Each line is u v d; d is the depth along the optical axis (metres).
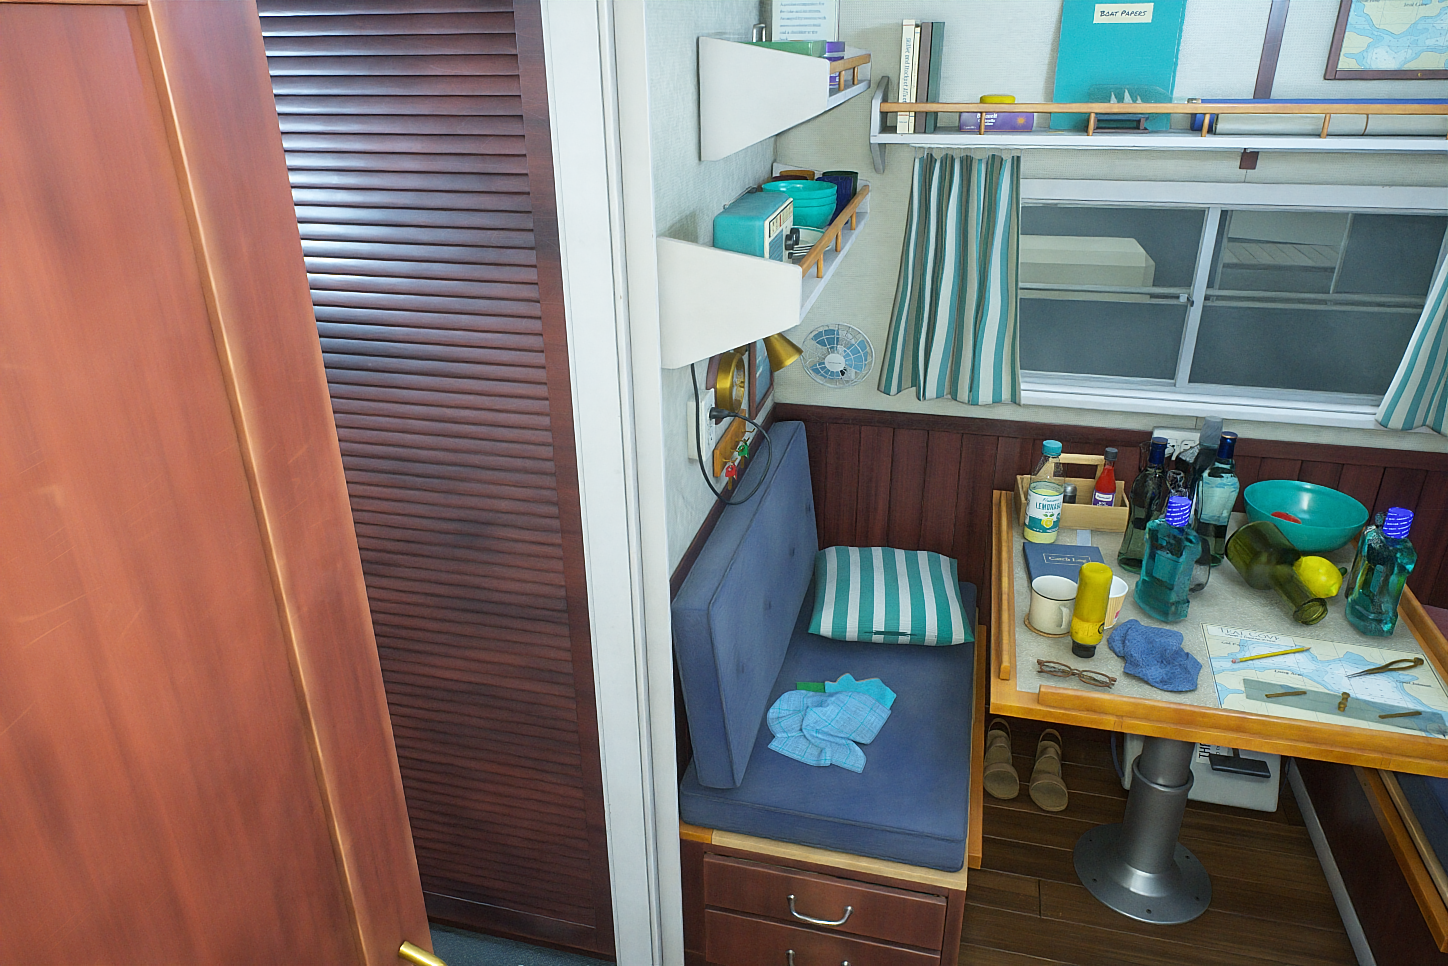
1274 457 2.289
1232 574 2.084
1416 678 1.747
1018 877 2.292
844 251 1.889
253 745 0.651
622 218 1.310
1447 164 1.980
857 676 2.221
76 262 0.490
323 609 0.698
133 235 0.521
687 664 1.769
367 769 0.772
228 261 0.579
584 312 1.355
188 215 0.554
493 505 1.648
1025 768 2.626
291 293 0.635
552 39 1.217
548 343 1.495
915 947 1.879
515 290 1.480
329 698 0.715
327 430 0.684
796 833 1.868
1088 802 2.509
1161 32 1.992
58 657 0.501
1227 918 2.180
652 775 1.704
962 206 2.173
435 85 1.383
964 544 2.582
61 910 0.516
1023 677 1.767
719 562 1.866
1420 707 1.674
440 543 1.708
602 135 1.250
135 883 0.564
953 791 1.882
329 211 1.507
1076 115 2.071
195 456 0.578
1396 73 1.929
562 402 1.531
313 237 1.526
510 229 1.449
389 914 0.824
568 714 1.797
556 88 1.240
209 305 0.575
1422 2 1.881
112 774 0.541
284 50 1.415
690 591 1.781
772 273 1.444
